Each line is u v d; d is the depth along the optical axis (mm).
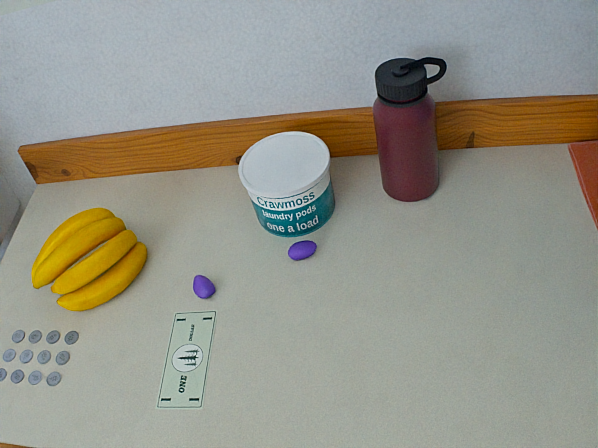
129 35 937
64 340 903
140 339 884
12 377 871
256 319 875
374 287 877
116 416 804
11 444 794
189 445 760
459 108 972
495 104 959
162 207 1064
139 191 1104
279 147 959
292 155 941
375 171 1032
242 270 939
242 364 829
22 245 1066
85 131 1090
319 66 958
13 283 1006
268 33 921
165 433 776
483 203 945
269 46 938
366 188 1010
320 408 766
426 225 936
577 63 903
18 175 1187
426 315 831
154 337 883
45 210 1119
